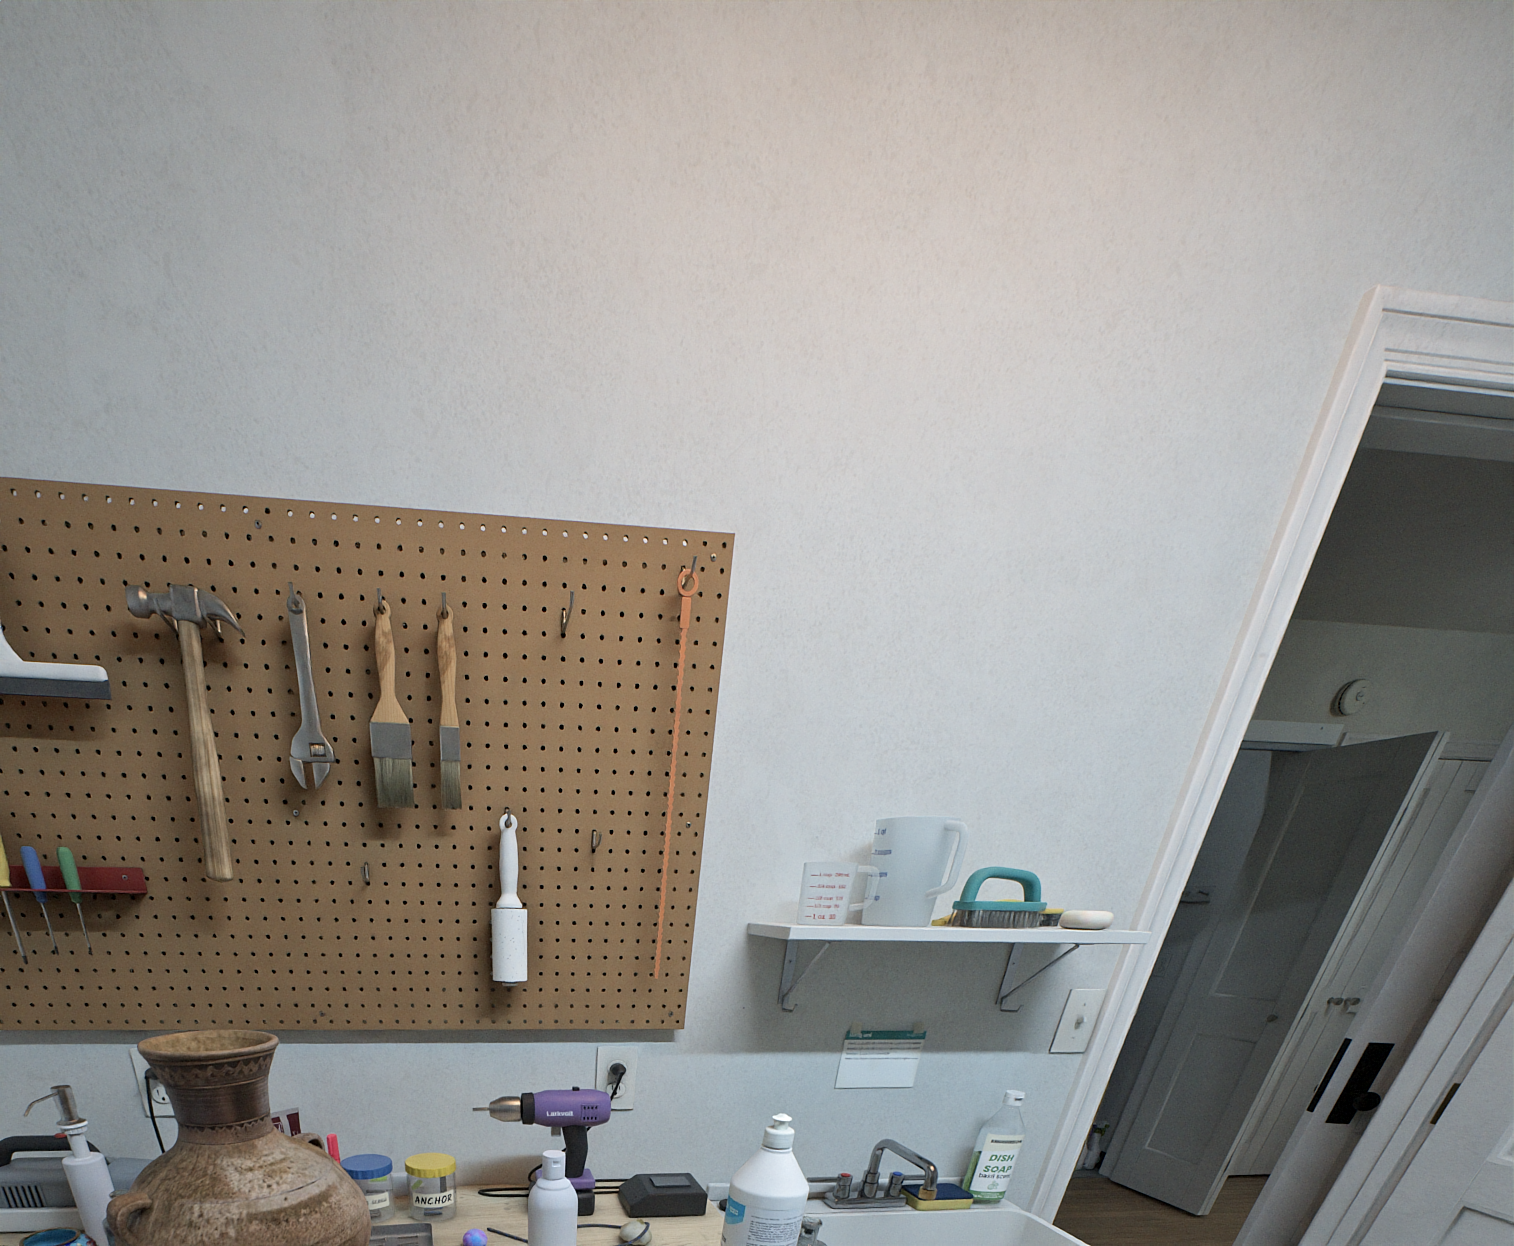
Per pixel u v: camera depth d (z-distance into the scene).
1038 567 0.969
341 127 0.733
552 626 0.923
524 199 0.769
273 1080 1.177
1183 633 1.024
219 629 0.885
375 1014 1.125
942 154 0.787
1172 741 1.089
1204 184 0.819
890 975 1.210
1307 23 0.772
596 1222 1.158
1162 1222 3.384
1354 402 0.917
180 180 0.737
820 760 1.048
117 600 0.865
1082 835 1.138
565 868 1.057
